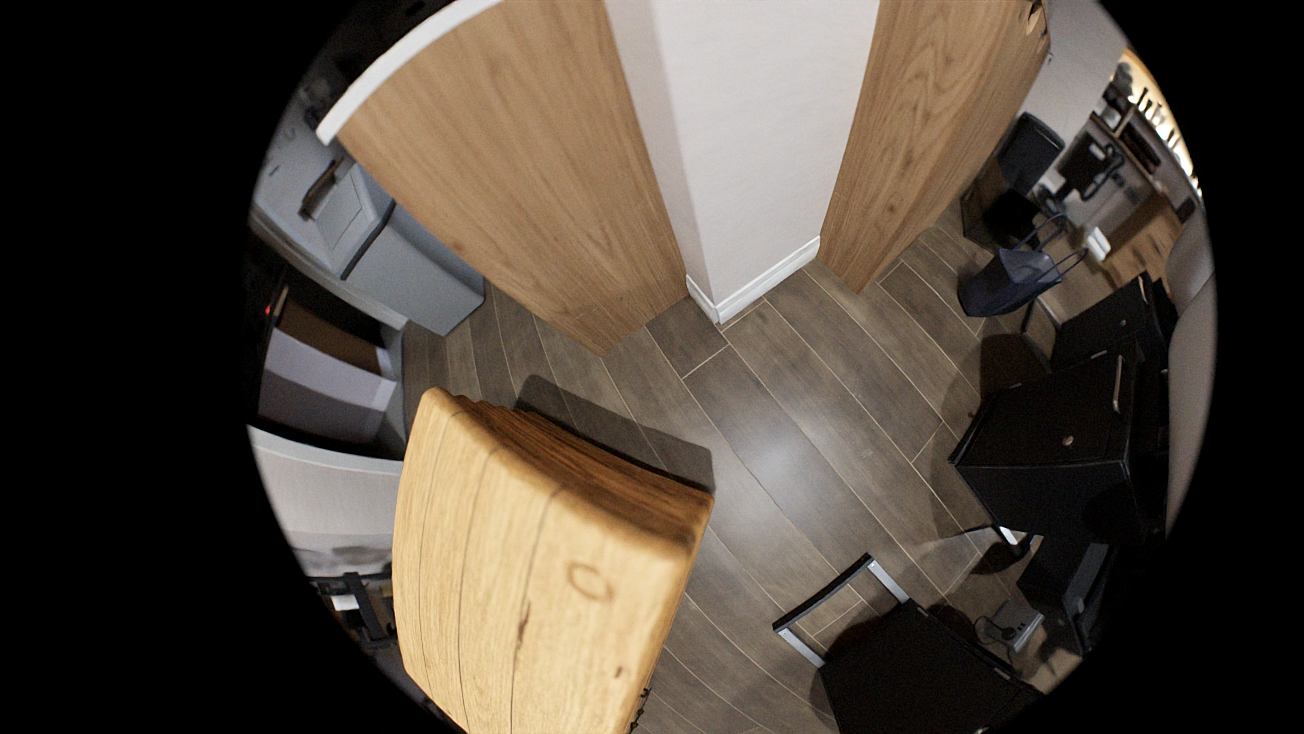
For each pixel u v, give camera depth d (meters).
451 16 0.086
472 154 0.241
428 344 0.931
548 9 0.159
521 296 0.481
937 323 0.822
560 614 0.198
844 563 0.545
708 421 0.751
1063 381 0.382
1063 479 0.242
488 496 0.267
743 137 0.376
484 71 0.172
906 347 0.797
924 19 0.209
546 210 0.396
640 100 0.324
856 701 0.204
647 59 0.234
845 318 0.855
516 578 0.215
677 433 0.741
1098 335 0.447
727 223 0.529
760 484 0.669
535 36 0.179
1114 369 0.219
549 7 0.157
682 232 0.593
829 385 0.770
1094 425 0.216
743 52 0.252
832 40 0.285
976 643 0.275
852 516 0.604
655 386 0.802
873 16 0.262
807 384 0.776
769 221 0.619
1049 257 0.594
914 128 0.384
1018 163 0.823
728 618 0.497
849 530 0.587
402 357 0.909
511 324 0.934
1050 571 0.272
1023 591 0.322
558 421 0.765
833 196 0.705
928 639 0.270
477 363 0.869
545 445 0.456
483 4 0.102
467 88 0.172
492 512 0.256
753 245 0.659
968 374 0.733
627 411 0.774
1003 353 0.745
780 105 0.359
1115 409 0.166
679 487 0.580
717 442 0.725
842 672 0.318
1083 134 0.570
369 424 0.666
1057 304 0.800
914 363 0.772
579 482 0.364
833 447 0.694
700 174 0.389
